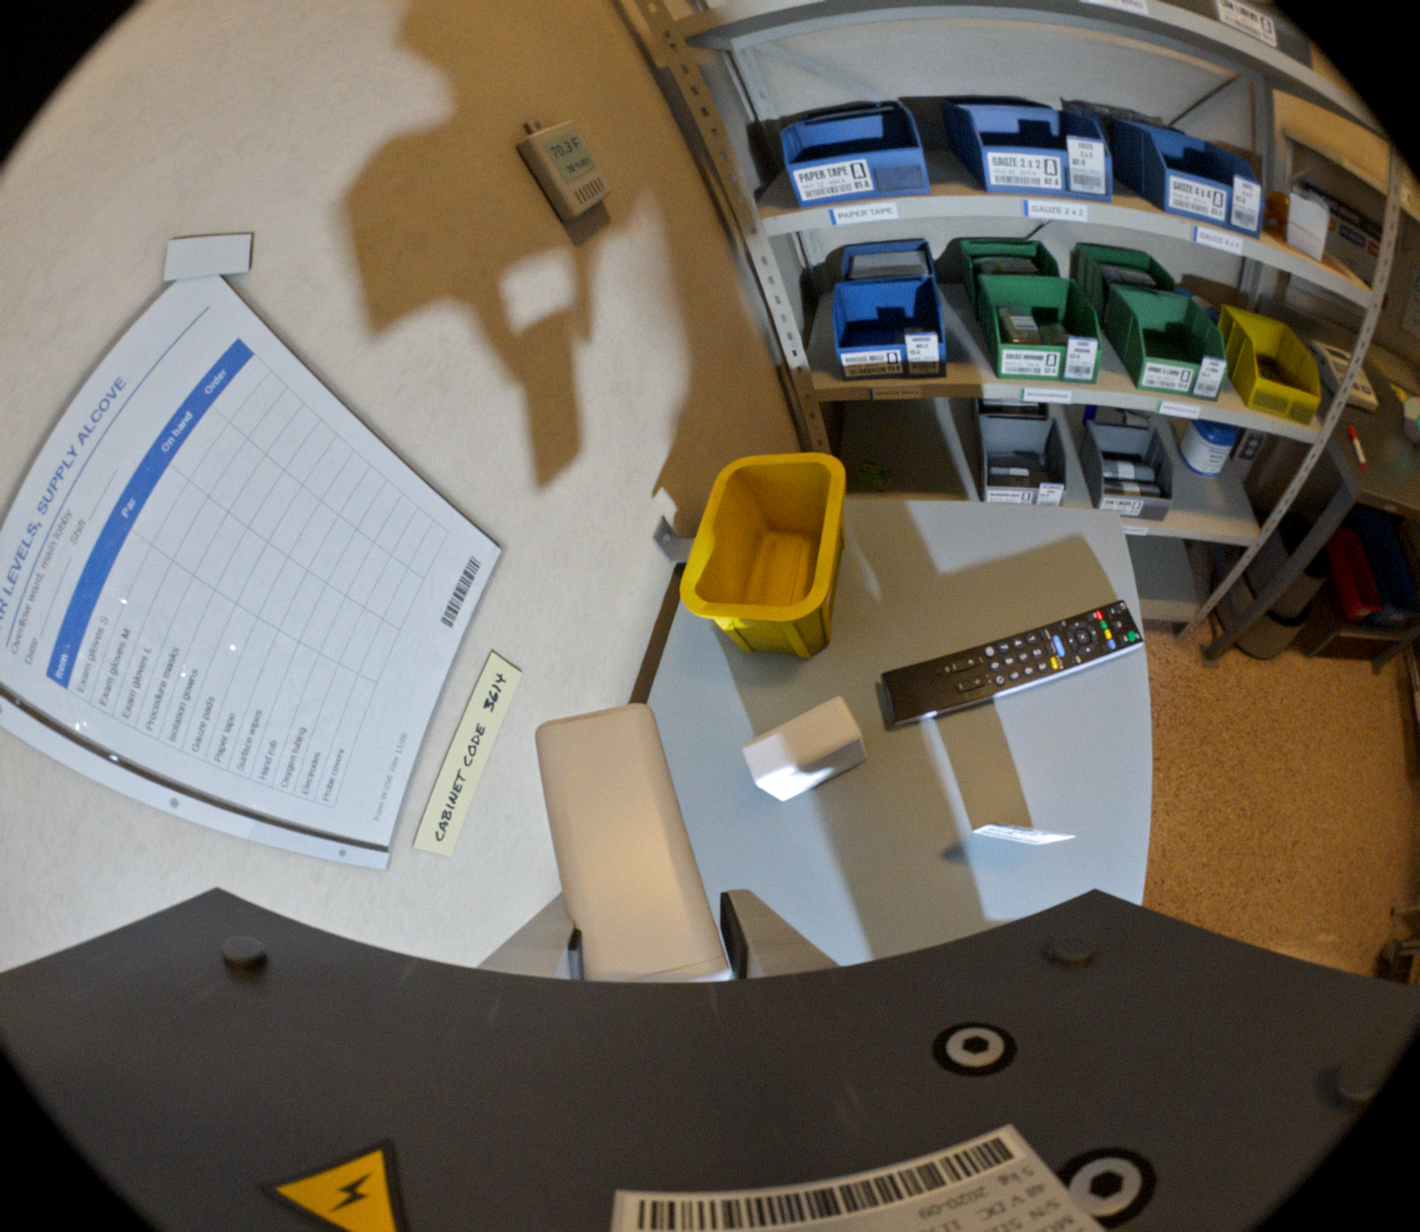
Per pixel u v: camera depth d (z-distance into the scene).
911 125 0.416
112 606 0.097
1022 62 0.356
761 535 0.498
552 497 0.369
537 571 0.361
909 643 0.394
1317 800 0.550
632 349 0.444
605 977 0.086
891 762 0.352
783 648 0.416
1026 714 0.325
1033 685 0.333
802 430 1.027
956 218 0.766
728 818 0.377
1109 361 0.626
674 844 0.107
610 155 0.357
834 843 0.337
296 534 0.188
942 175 0.507
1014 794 0.300
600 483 0.423
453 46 0.158
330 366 0.190
